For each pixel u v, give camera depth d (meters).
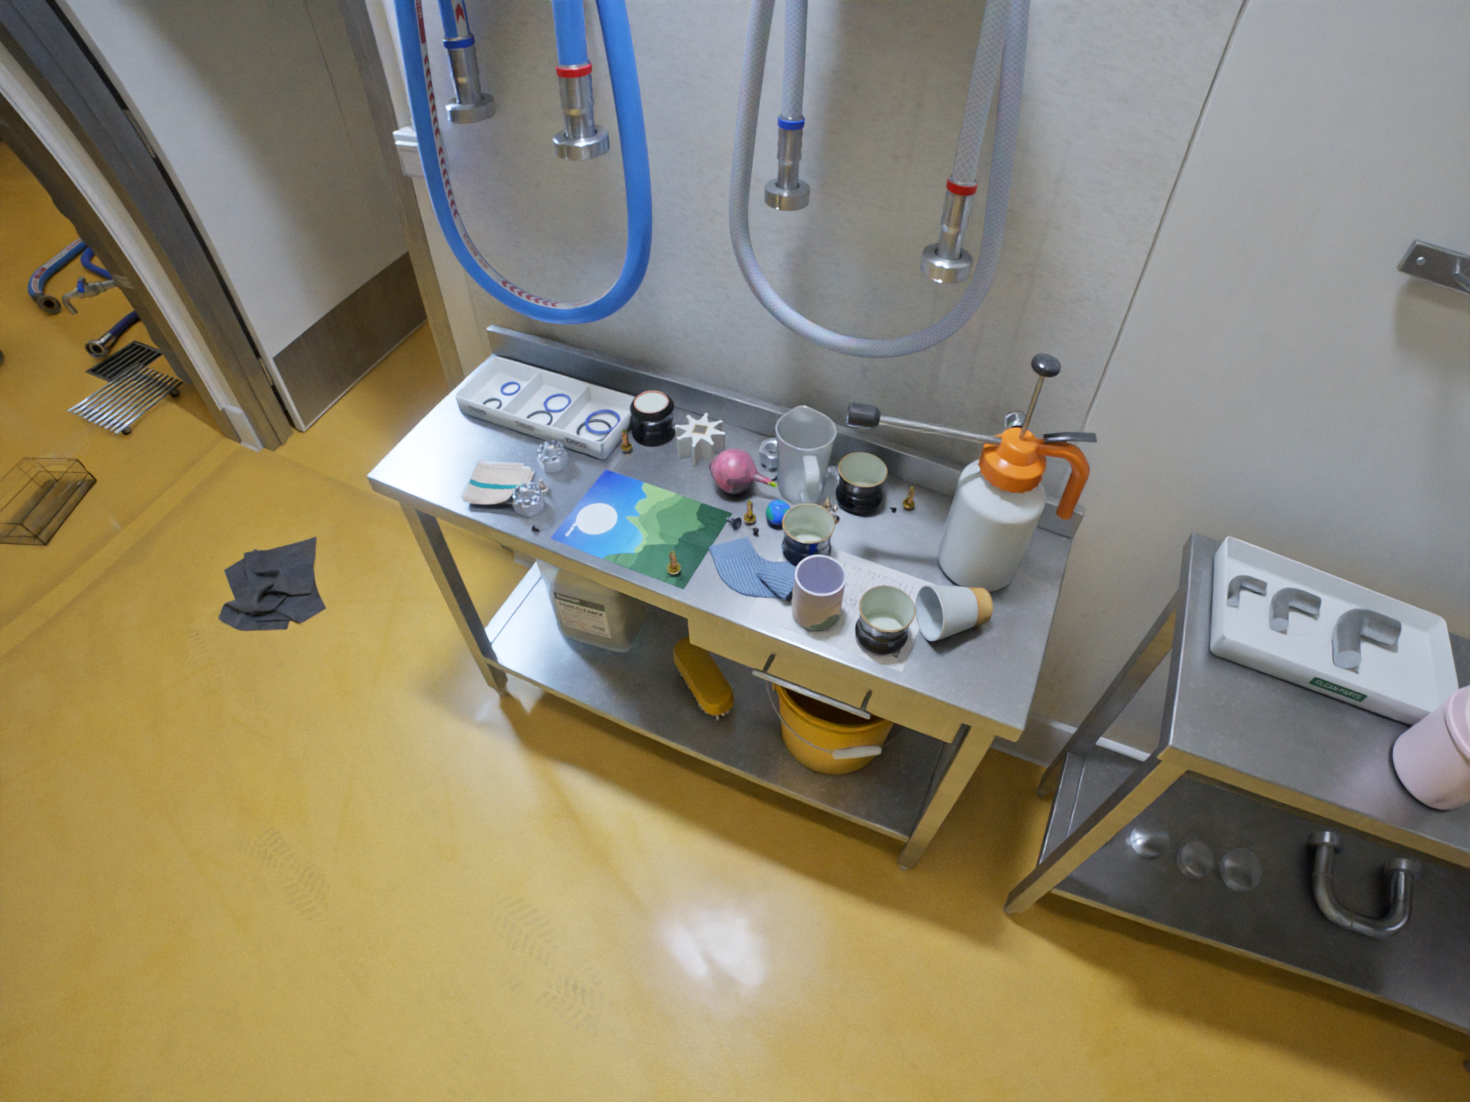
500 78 1.072
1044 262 0.995
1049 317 1.054
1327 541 1.111
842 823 1.765
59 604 1.965
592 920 1.589
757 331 1.281
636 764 1.825
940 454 1.326
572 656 1.741
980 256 0.954
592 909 1.604
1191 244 0.888
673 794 1.785
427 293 1.511
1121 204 0.890
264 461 2.375
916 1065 1.438
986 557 1.108
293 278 2.174
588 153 0.961
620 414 1.377
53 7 1.544
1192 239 0.883
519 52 1.027
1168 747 0.925
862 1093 1.400
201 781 1.681
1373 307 0.835
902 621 1.122
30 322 2.849
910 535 1.242
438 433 1.334
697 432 1.318
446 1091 1.336
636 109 0.965
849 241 1.090
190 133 1.696
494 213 1.289
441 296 1.503
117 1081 1.282
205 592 2.032
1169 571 1.302
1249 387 0.994
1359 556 1.102
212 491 2.280
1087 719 1.548
